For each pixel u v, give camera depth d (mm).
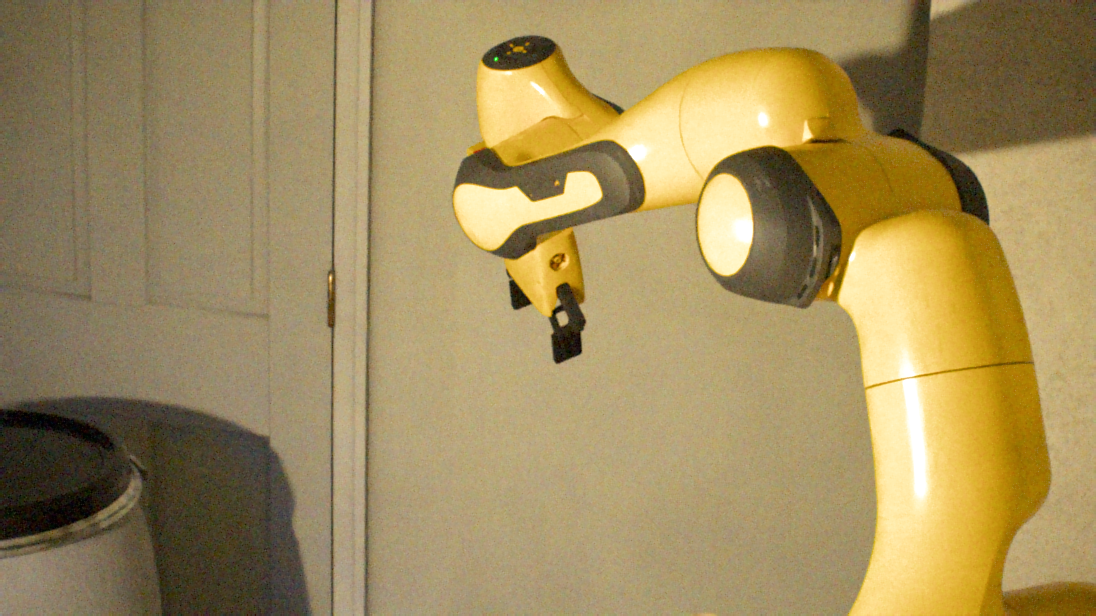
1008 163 1445
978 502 938
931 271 967
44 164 2648
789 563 2490
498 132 1457
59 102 2614
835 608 2489
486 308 2513
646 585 2557
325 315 2583
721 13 2319
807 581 2490
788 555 2487
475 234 1385
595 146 1236
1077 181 1433
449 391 2561
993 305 964
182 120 2567
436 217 2498
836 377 2403
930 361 957
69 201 2652
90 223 2650
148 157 2609
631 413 2495
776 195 1015
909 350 965
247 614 2754
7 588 1870
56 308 2704
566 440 2532
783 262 1016
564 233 1551
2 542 1865
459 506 2604
